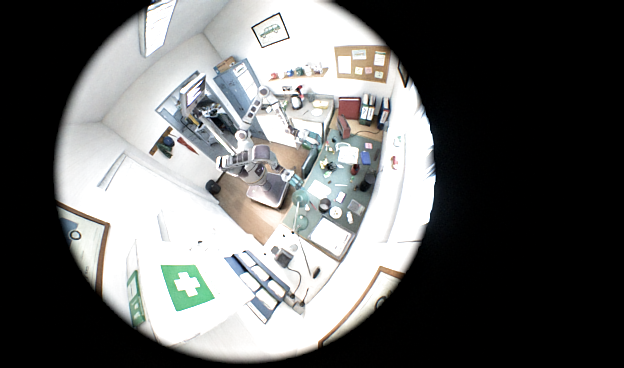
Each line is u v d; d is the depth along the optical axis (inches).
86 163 17.18
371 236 17.71
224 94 87.57
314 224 37.78
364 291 8.59
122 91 41.93
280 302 20.99
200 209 64.51
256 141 121.20
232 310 10.79
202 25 44.36
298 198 29.74
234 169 45.85
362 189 32.00
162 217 25.82
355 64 30.05
